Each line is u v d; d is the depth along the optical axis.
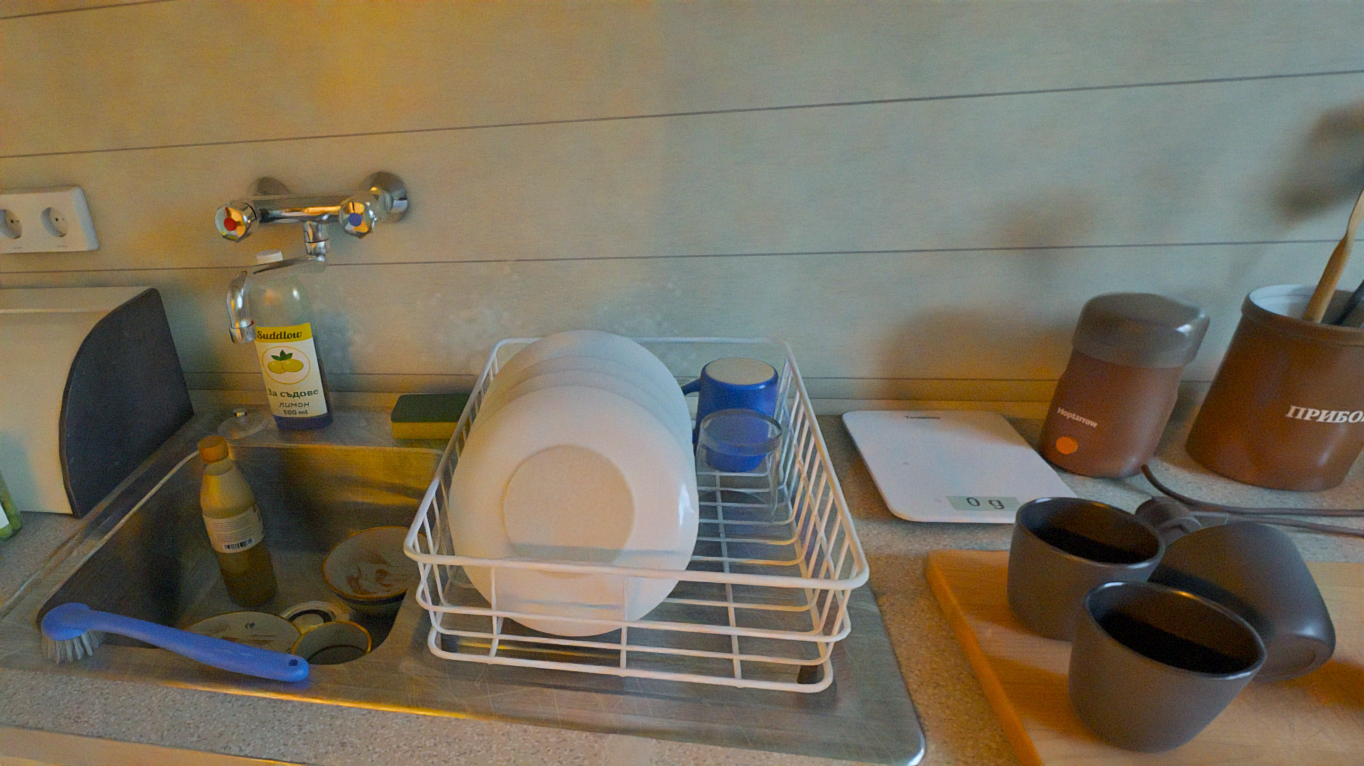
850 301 0.888
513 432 0.621
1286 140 0.732
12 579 0.795
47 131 0.984
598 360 0.667
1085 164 0.775
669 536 0.595
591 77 0.826
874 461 0.814
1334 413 0.696
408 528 0.982
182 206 0.999
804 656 0.620
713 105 0.816
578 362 0.668
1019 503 0.730
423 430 0.965
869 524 0.752
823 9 0.754
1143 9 0.705
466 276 0.968
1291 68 0.705
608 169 0.869
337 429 1.017
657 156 0.852
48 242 1.044
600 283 0.937
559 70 0.829
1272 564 0.515
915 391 0.925
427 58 0.850
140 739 0.600
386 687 0.621
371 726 0.591
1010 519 0.714
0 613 0.742
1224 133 0.739
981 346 0.883
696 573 0.521
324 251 0.925
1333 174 0.738
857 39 0.761
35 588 0.774
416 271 0.978
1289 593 0.502
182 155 0.964
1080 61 0.734
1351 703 0.510
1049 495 0.737
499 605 0.633
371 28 0.846
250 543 0.932
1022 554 0.564
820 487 0.635
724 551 0.704
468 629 0.680
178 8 0.877
